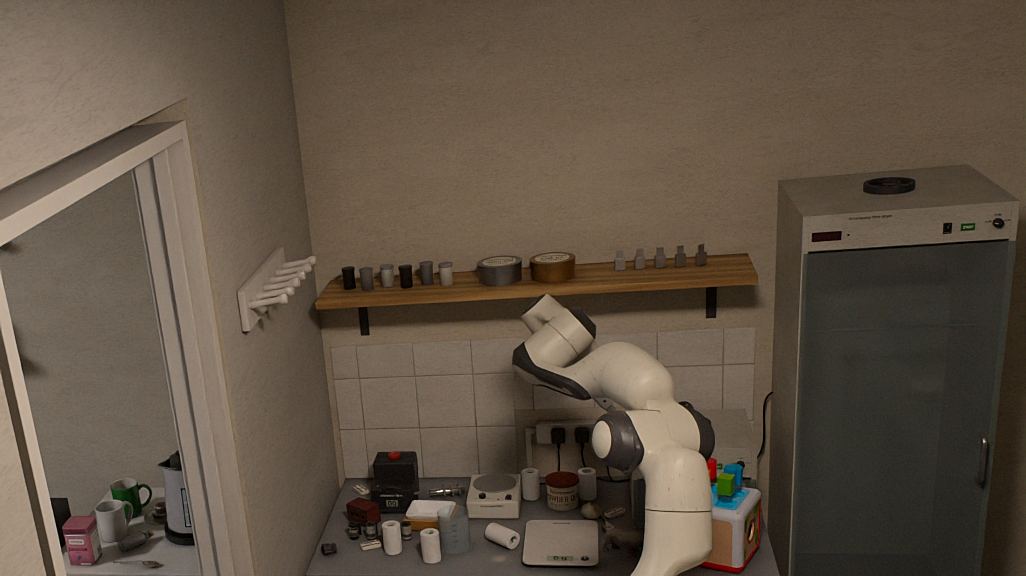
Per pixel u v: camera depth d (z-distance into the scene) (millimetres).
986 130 2561
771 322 2850
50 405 3562
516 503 2962
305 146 3018
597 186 2845
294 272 2682
